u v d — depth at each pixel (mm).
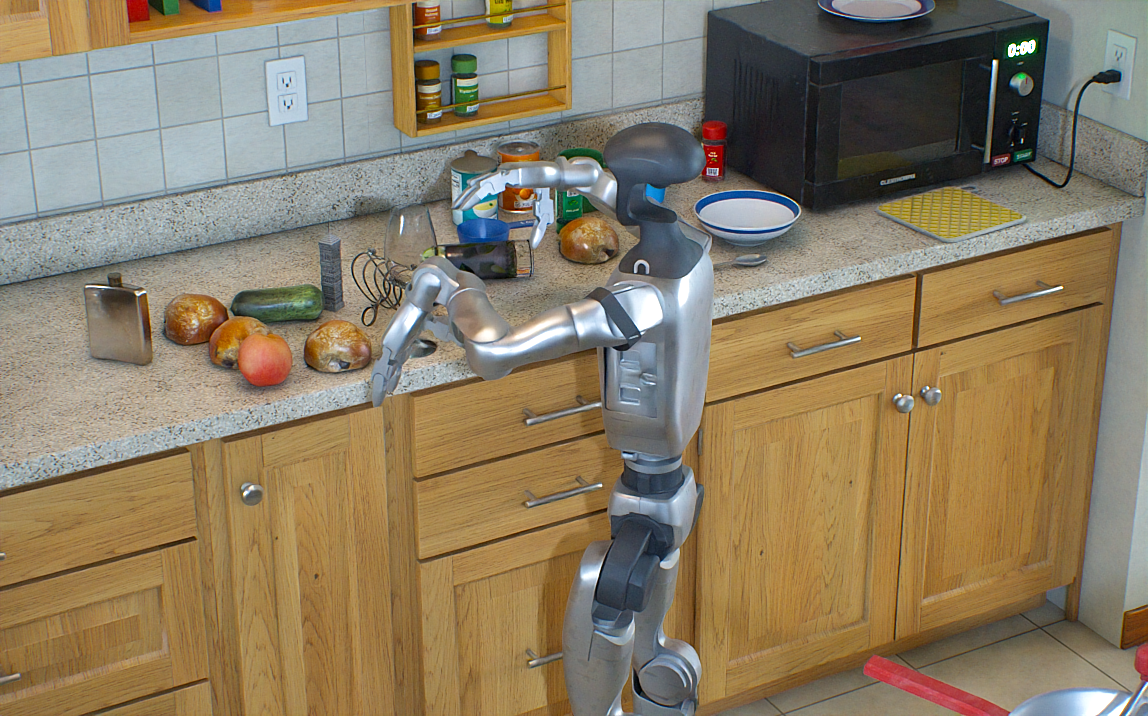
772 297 3530
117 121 3527
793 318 3609
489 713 3606
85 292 3218
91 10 3126
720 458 3646
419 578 3431
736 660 3855
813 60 3683
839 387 3721
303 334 3347
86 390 3170
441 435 3341
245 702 3348
